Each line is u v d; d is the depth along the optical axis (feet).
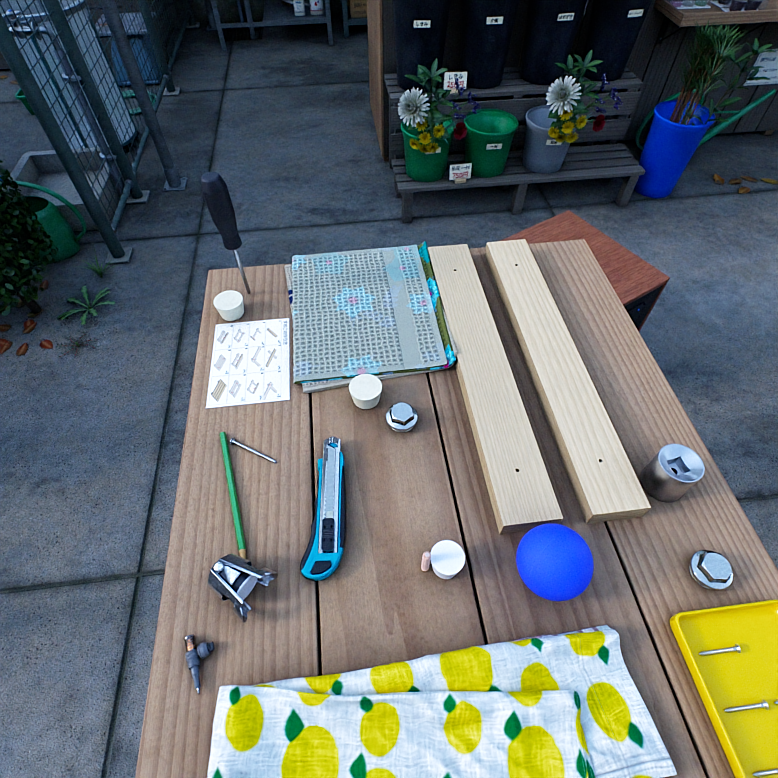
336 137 8.515
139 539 4.294
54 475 4.668
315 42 11.111
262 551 1.711
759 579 1.646
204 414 2.055
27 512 4.448
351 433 1.996
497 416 1.947
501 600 1.611
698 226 6.944
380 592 1.627
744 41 7.224
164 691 1.463
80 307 6.030
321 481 1.820
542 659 1.437
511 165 6.969
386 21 6.495
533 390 2.121
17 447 4.853
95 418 5.054
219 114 9.072
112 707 3.556
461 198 7.389
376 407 2.072
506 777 1.281
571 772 1.290
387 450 1.948
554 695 1.354
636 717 1.385
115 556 4.207
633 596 1.617
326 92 9.574
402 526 1.762
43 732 3.469
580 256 2.657
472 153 6.558
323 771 1.292
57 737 3.451
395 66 6.925
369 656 1.515
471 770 1.289
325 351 2.214
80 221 6.367
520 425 1.921
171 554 1.706
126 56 6.197
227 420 2.037
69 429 4.976
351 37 11.281
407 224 7.007
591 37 6.472
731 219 7.039
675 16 6.345
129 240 6.844
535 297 2.353
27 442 4.887
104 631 3.856
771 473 4.643
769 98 7.943
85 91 6.194
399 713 1.343
